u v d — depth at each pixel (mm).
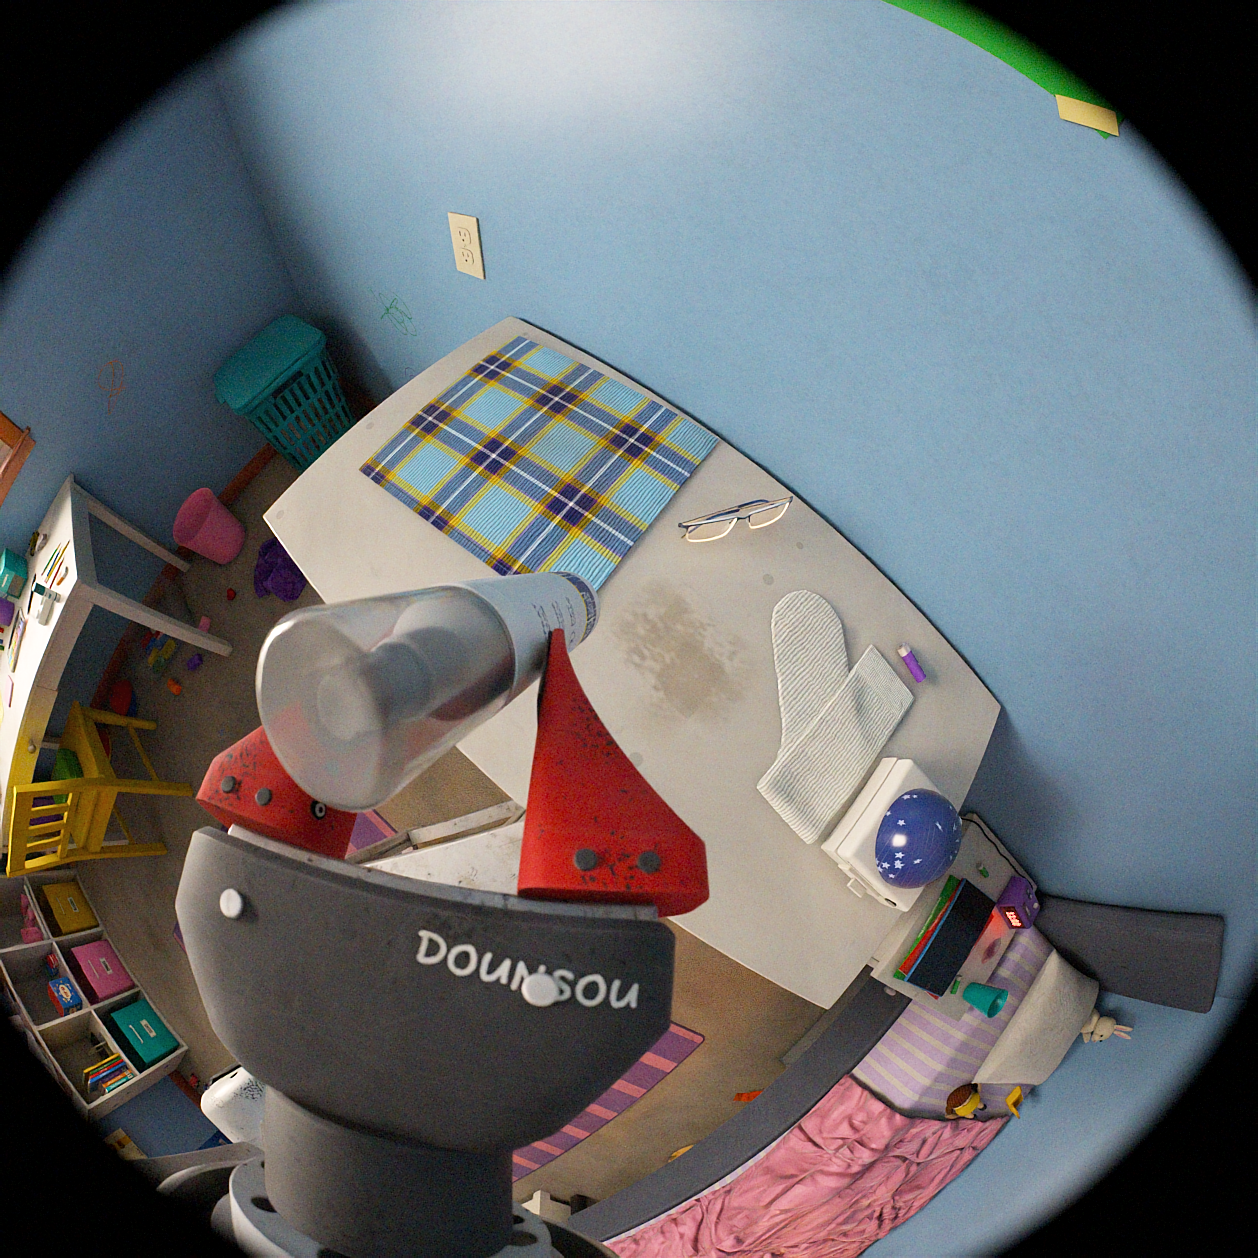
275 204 495
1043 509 255
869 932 365
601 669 411
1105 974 453
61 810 402
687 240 295
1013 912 587
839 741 408
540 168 278
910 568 442
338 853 82
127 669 1043
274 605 1205
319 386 996
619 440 473
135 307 406
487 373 485
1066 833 474
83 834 509
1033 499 258
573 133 223
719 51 99
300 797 74
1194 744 179
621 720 401
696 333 393
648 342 445
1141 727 255
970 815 690
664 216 282
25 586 388
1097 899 467
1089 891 483
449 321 640
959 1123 413
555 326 511
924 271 190
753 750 405
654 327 419
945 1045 553
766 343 350
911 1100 482
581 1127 848
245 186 413
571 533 438
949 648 459
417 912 58
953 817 309
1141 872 316
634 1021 52
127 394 571
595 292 419
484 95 191
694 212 263
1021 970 582
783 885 374
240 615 1180
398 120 236
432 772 1147
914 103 75
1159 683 213
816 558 465
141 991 621
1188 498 115
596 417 479
